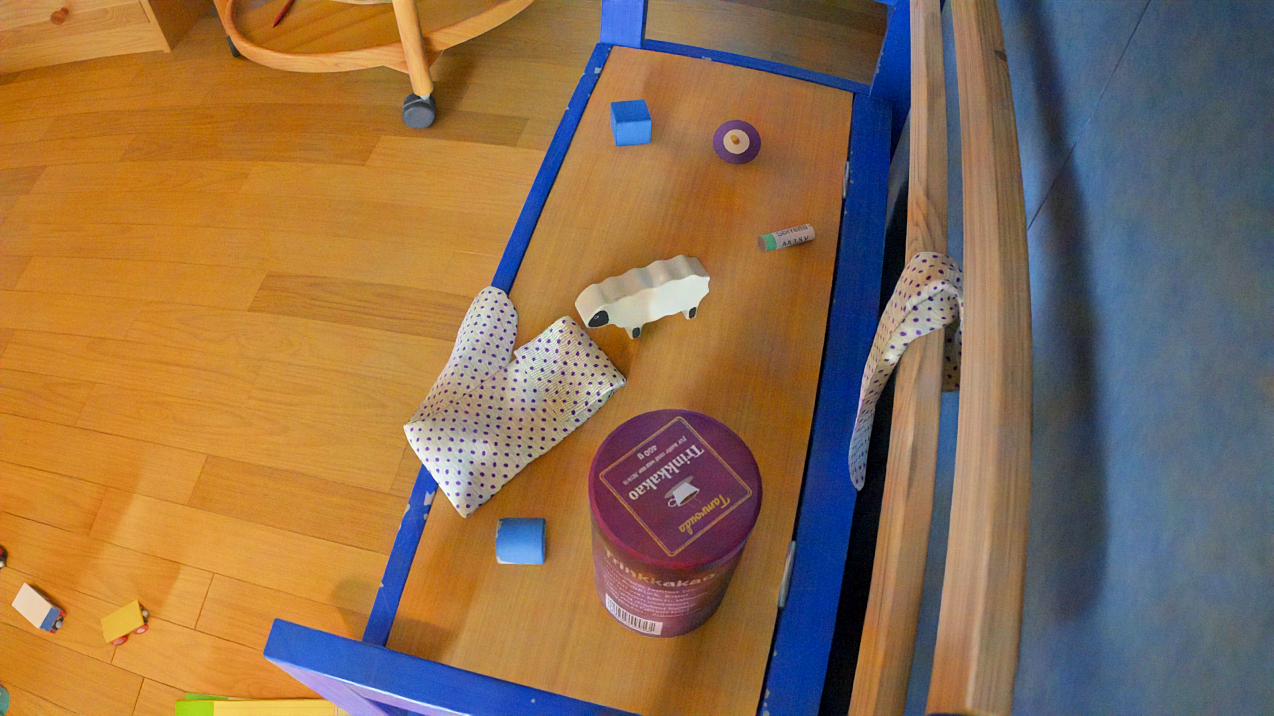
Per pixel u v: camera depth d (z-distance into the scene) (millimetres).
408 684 407
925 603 523
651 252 681
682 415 466
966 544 294
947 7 693
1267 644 171
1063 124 366
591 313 601
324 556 931
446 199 1079
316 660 412
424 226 1065
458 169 1096
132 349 1030
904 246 813
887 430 755
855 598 748
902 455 429
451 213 1070
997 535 274
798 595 592
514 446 623
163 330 1036
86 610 921
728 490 453
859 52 1173
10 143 1211
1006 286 305
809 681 574
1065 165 363
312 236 1070
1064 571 320
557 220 694
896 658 389
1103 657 270
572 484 620
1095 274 321
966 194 365
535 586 599
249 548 937
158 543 943
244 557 934
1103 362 307
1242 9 172
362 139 1126
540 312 665
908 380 445
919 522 409
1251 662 177
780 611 597
